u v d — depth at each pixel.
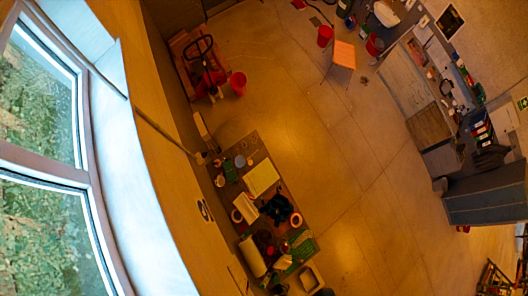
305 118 2.761
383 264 2.172
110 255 0.415
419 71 1.996
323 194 2.481
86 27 0.512
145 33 1.492
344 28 3.246
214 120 2.773
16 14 0.185
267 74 2.957
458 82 1.714
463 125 1.846
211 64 2.682
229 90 2.895
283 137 2.692
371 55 3.080
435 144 2.311
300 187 2.513
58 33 0.250
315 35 3.177
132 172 0.525
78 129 0.511
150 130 0.767
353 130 2.705
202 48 2.953
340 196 2.466
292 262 1.513
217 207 1.397
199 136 2.323
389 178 2.500
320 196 2.475
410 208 2.359
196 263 0.589
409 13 2.080
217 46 2.953
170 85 1.808
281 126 2.734
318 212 2.422
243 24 3.255
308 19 3.287
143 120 0.728
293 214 1.576
